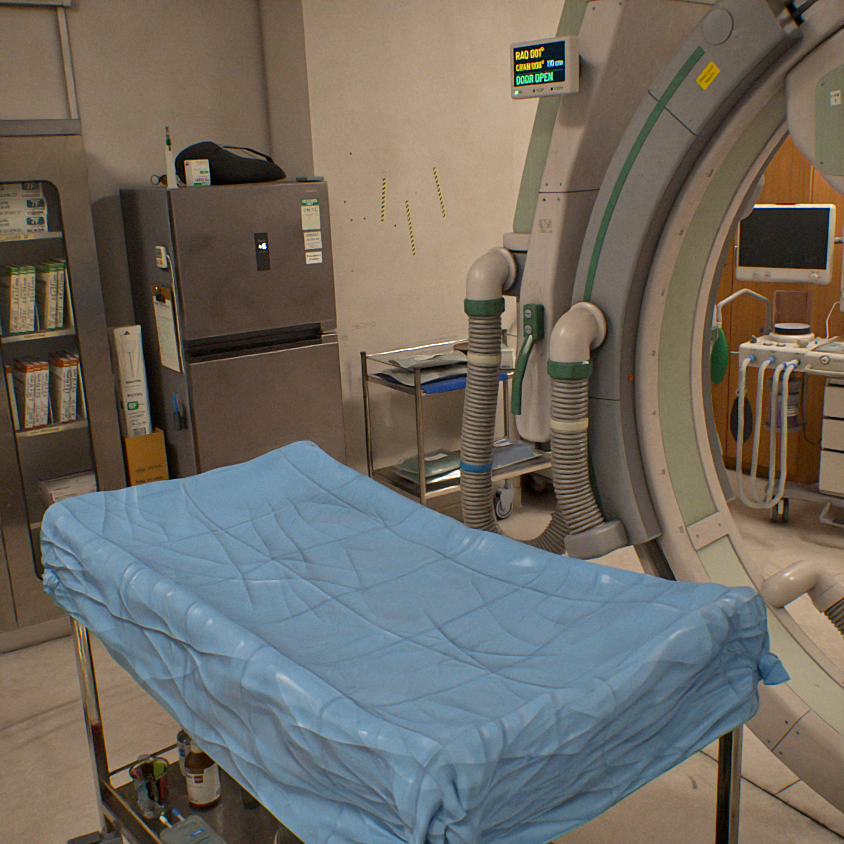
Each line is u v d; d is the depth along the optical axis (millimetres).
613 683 1404
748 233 4548
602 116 2329
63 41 3763
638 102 2391
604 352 2382
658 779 2786
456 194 4409
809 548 4316
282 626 1829
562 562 1969
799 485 4530
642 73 2340
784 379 4172
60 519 2146
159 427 4076
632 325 2361
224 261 3620
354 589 1969
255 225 3658
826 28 1920
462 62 4295
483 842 1303
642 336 2383
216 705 1658
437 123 4286
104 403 3666
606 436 2431
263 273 3712
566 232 2450
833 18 1906
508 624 1790
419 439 3943
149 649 1846
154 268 3766
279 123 4202
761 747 2911
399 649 1722
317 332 3951
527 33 4690
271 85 4202
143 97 3981
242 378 3748
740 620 1598
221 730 1693
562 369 2320
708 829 2573
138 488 2319
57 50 3774
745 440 4567
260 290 3719
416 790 1228
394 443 4485
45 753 3045
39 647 3731
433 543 2192
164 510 2295
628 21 2206
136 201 3805
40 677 3508
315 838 1455
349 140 4074
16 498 3559
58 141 3405
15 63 3704
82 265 3528
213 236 3579
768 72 2021
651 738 1495
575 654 1611
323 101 3978
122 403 3830
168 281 3655
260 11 4166
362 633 1803
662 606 1663
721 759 1721
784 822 2586
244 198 3615
